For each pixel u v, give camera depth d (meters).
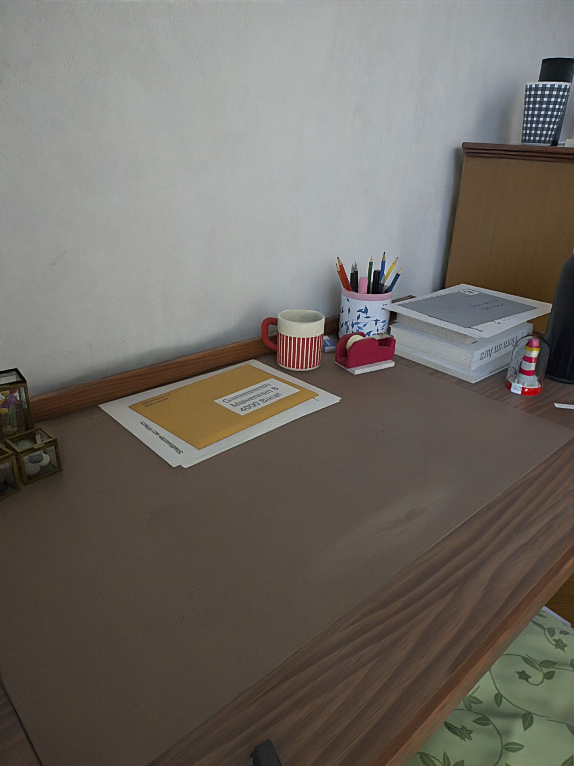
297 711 0.407
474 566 0.551
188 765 0.370
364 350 0.968
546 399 0.909
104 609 0.482
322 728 0.396
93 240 0.844
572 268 0.909
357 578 0.527
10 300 0.791
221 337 1.080
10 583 0.505
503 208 1.306
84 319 0.876
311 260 1.180
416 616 0.491
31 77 0.718
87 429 0.760
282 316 0.986
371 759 0.378
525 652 0.776
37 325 0.829
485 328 0.959
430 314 1.017
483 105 1.421
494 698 0.712
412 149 1.286
